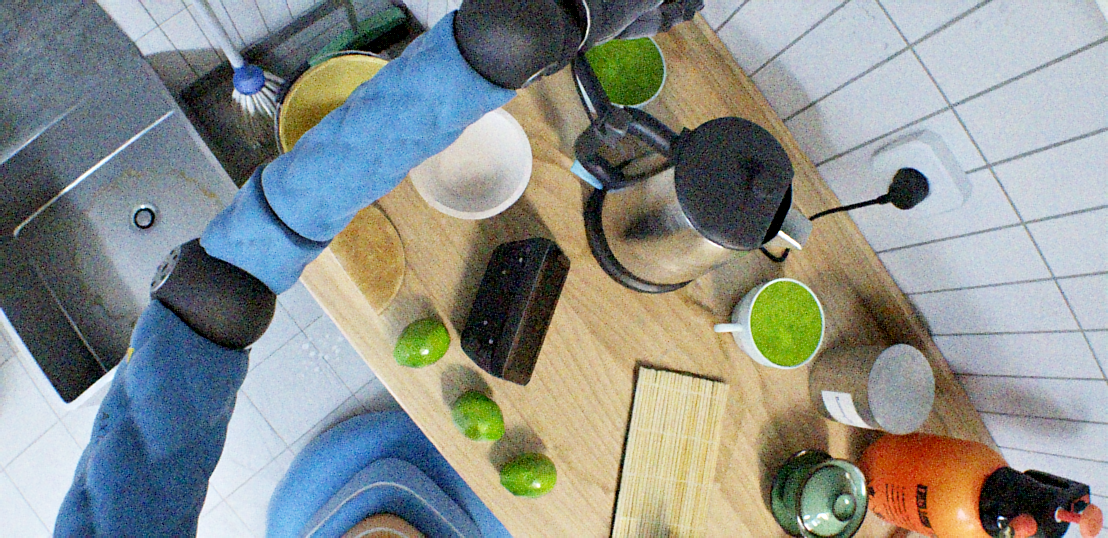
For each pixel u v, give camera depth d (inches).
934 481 24.17
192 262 15.85
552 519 25.73
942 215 23.77
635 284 27.14
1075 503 20.40
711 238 19.85
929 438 26.59
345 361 56.64
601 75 25.61
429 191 24.21
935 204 22.55
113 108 46.13
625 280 27.06
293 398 55.08
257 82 48.06
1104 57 14.62
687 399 27.51
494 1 13.77
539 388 26.21
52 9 33.29
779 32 24.63
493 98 15.17
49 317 45.79
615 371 27.13
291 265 16.68
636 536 26.16
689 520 26.86
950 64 19.18
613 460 26.67
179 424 13.81
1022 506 20.89
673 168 20.08
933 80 20.18
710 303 28.64
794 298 26.78
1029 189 19.55
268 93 49.95
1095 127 16.13
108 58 41.37
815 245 30.48
